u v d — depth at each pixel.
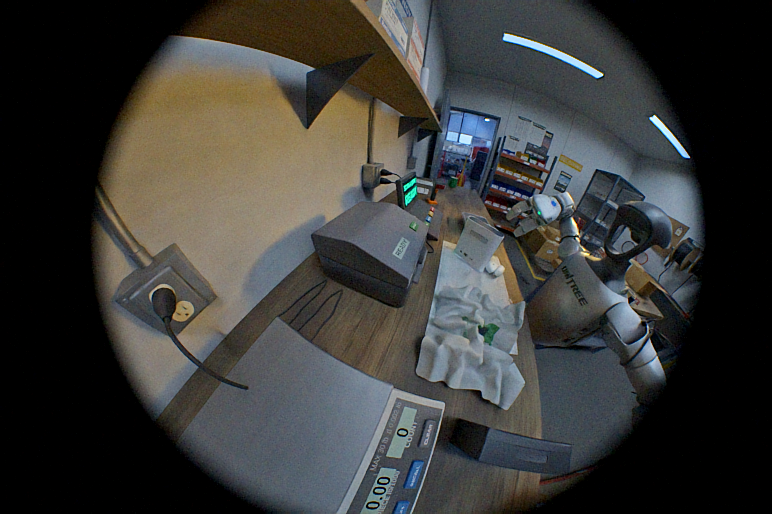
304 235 0.386
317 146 0.323
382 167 0.599
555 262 1.636
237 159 0.160
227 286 0.188
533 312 0.333
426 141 1.599
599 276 0.165
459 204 0.943
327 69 0.177
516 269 1.766
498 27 0.470
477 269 0.437
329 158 0.382
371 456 0.068
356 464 0.054
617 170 1.050
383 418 0.108
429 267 0.440
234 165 0.159
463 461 0.077
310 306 0.290
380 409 0.110
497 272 0.405
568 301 0.216
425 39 0.548
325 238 0.265
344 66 0.169
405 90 0.317
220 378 0.060
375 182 0.598
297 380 0.118
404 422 0.110
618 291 0.118
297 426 0.074
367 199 0.702
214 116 0.094
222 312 0.174
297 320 0.256
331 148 0.373
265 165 0.216
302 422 0.080
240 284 0.217
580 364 0.607
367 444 0.075
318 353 0.154
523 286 1.506
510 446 0.056
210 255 0.152
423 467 0.066
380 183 0.618
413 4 0.264
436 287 0.379
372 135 0.511
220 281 0.173
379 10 0.093
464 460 0.078
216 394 0.060
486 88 1.534
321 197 0.409
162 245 0.072
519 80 1.154
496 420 0.124
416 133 1.115
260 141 0.186
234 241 0.196
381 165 0.592
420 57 0.289
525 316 0.303
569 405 0.372
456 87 1.695
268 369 0.116
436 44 0.749
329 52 0.132
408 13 0.281
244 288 0.227
